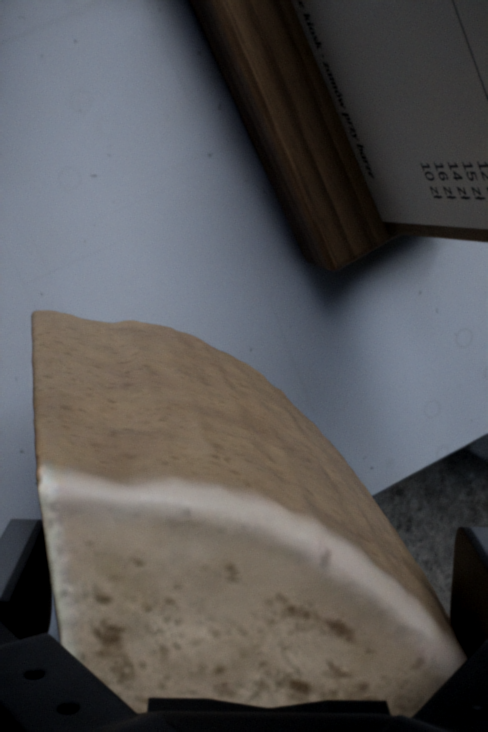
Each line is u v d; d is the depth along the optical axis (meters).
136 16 0.301
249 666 0.172
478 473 1.223
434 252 0.350
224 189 0.322
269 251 0.331
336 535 0.174
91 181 0.308
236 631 0.170
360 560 0.173
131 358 0.227
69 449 0.170
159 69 0.307
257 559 0.169
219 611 0.169
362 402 0.355
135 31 0.302
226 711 0.130
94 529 0.162
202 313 0.329
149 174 0.313
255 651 0.171
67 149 0.304
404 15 0.250
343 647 0.175
